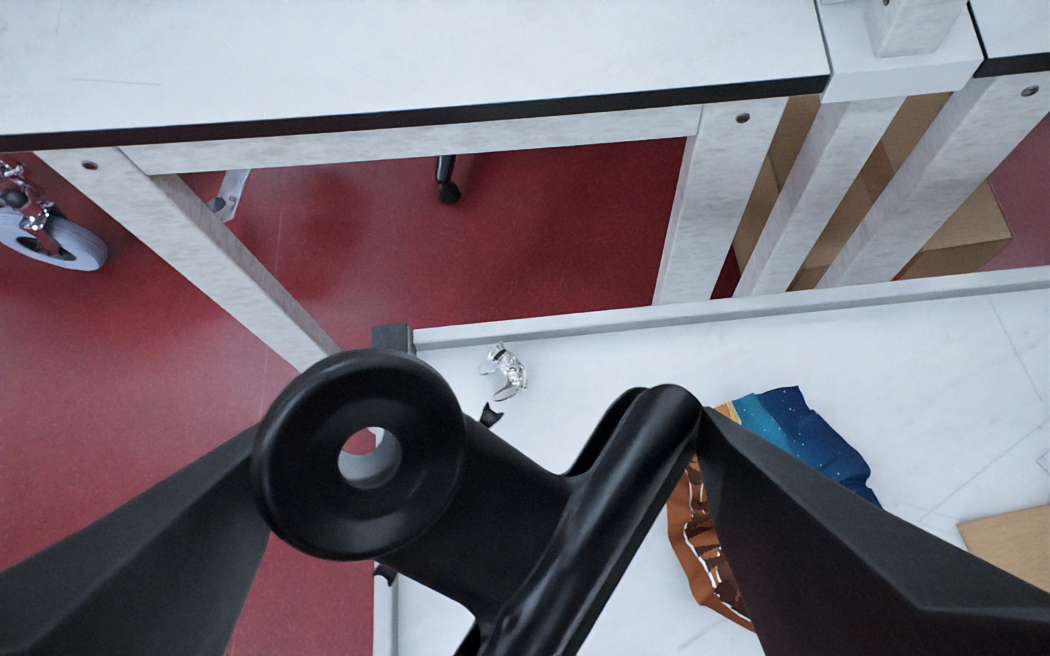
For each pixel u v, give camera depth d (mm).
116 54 516
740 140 541
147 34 522
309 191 1545
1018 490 419
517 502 114
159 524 87
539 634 115
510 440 446
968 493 420
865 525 88
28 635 69
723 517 116
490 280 1440
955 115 547
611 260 1441
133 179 551
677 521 410
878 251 726
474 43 503
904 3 438
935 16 448
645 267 1431
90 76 509
